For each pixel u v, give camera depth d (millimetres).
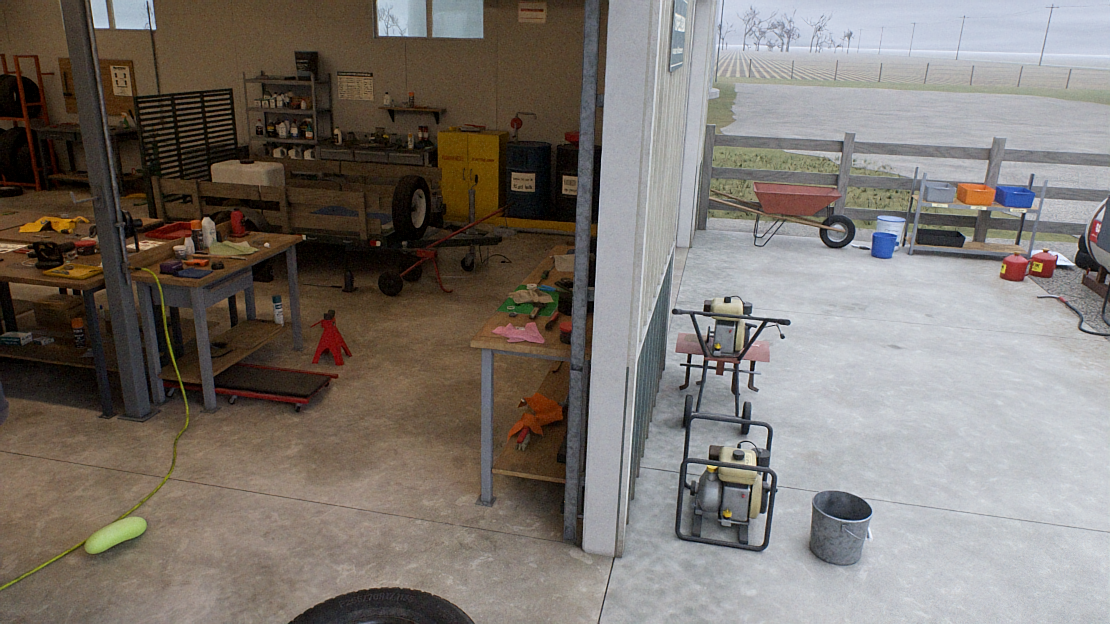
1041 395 5494
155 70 11022
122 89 11239
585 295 3340
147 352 4916
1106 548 3813
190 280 4640
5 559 3524
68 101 11505
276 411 4966
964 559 3702
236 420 4838
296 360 5746
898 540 3832
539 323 3973
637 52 2948
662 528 3876
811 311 7107
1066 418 5158
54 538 3678
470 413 5008
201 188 7541
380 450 4533
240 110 10944
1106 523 4016
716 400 5283
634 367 3339
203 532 3751
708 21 8398
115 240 4470
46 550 3592
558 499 4097
